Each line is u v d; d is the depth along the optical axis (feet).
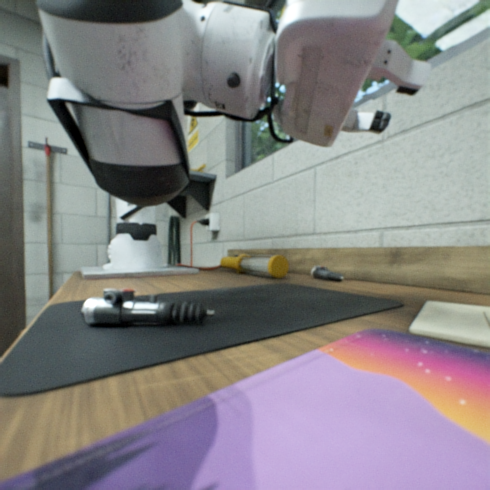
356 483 0.232
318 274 2.008
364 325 0.743
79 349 0.541
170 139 0.750
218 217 4.086
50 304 1.019
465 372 0.448
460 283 1.396
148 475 0.240
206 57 0.737
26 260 5.088
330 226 2.213
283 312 0.879
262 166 3.074
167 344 0.572
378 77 0.654
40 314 0.839
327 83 0.702
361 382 0.413
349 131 0.963
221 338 0.613
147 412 0.338
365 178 1.925
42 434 0.297
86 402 0.360
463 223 1.422
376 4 0.483
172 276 2.180
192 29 0.714
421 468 0.249
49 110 5.225
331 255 2.144
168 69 0.639
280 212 2.794
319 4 0.507
